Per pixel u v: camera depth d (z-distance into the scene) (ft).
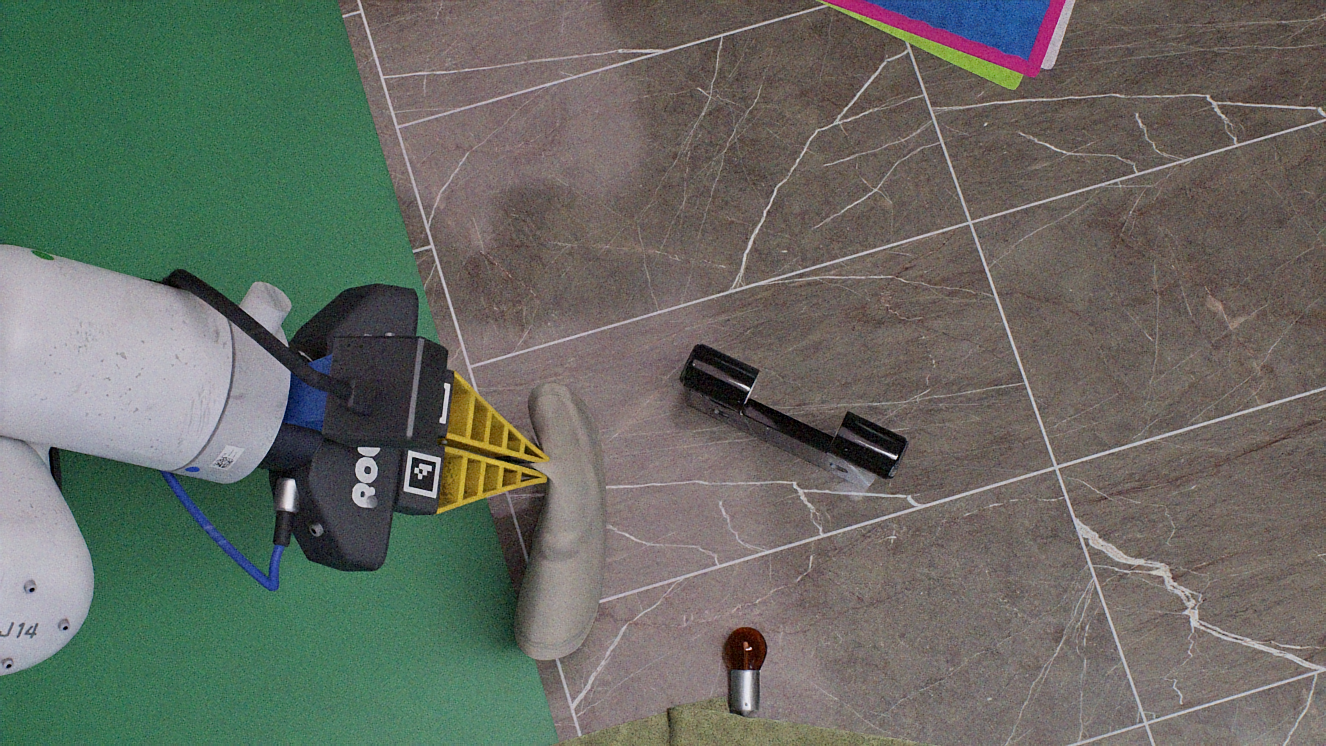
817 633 4.342
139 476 4.420
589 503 3.865
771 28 4.582
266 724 4.324
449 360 4.455
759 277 4.481
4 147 4.554
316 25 4.597
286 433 3.356
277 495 3.430
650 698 4.322
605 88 4.561
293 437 3.365
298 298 4.486
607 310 4.471
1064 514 4.382
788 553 4.373
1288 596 4.346
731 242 4.495
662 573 4.368
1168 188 4.507
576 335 4.462
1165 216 4.496
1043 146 4.527
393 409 3.173
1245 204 4.499
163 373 3.187
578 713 4.318
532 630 4.005
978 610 4.348
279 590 4.374
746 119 4.545
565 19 4.591
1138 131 4.531
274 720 4.325
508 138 4.543
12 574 3.050
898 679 4.324
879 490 4.395
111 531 4.400
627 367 4.448
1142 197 4.504
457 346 4.461
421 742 4.314
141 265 4.503
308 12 4.603
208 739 4.320
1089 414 4.420
